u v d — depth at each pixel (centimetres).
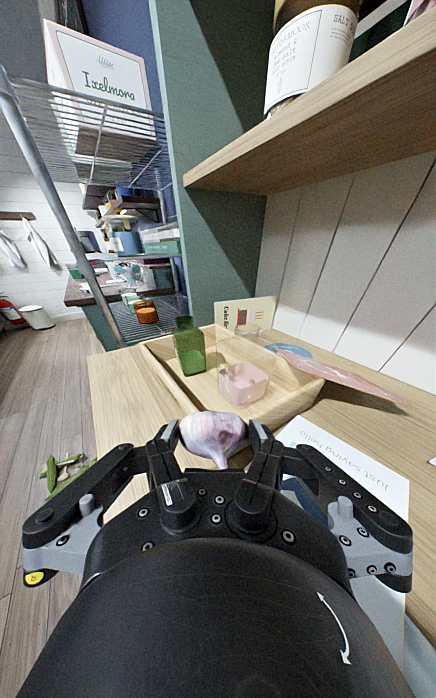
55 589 61.9
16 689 48.0
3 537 73.5
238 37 28.3
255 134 20.8
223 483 8.7
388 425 27.8
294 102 16.9
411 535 6.3
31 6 114.1
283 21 18.2
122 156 50.6
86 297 96.9
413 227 27.3
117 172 61.5
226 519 6.9
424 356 32.0
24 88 28.0
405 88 13.5
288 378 32.0
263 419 22.3
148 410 31.6
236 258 49.9
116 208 43.0
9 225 209.7
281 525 6.7
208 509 7.4
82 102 31.1
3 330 255.7
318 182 34.7
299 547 6.0
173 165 33.5
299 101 16.6
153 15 24.4
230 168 27.1
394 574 6.3
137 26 61.3
